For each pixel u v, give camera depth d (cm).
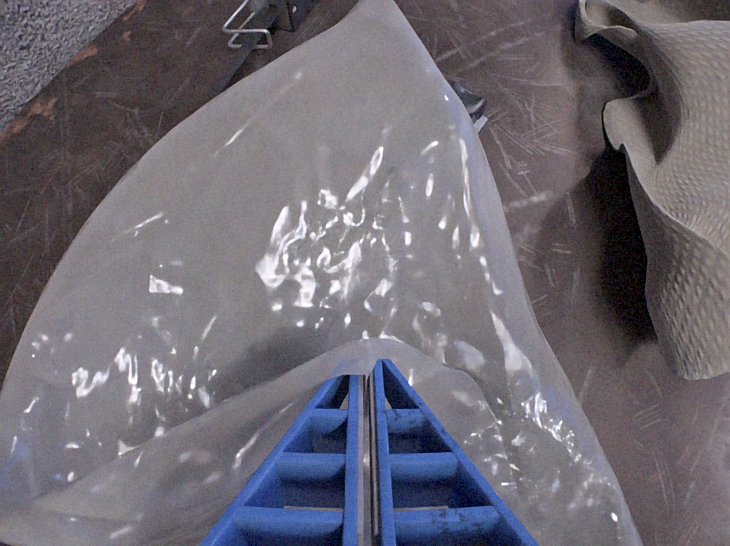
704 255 14.0
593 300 21.2
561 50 25.4
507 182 22.8
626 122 23.4
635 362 20.3
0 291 22.1
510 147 23.4
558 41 25.6
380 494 5.9
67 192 23.5
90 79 25.8
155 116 24.6
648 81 24.8
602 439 19.4
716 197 17.6
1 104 24.4
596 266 21.6
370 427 7.8
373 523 5.5
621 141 22.8
